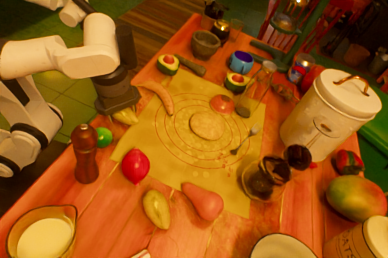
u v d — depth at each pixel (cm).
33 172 134.9
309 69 112.7
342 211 71.4
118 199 62.0
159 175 69.1
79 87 205.7
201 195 62.6
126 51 54.7
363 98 74.9
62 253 46.7
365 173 143.0
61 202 58.2
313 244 67.9
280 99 107.5
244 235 64.5
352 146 99.5
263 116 97.1
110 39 51.9
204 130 80.1
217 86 101.8
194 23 131.7
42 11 259.5
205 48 104.2
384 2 350.9
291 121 87.2
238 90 99.2
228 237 63.1
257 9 417.5
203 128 80.2
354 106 70.6
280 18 113.6
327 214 75.4
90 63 50.3
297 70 113.6
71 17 94.7
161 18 313.5
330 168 88.3
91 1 297.4
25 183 130.2
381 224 56.8
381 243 53.7
